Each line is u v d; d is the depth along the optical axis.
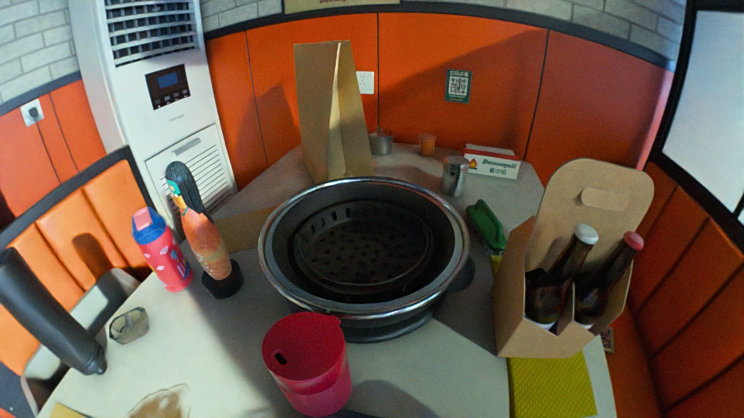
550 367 0.317
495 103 0.865
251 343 0.370
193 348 0.349
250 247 0.550
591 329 0.293
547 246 0.291
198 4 0.844
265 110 1.137
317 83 0.606
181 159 1.032
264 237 0.417
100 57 0.559
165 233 0.394
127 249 0.742
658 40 0.491
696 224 0.433
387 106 0.991
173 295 0.432
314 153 0.722
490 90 0.844
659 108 0.621
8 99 0.345
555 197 0.253
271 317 0.412
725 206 0.339
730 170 0.321
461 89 0.870
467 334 0.384
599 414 0.240
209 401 0.284
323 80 0.567
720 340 0.263
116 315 0.373
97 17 0.459
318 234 0.524
